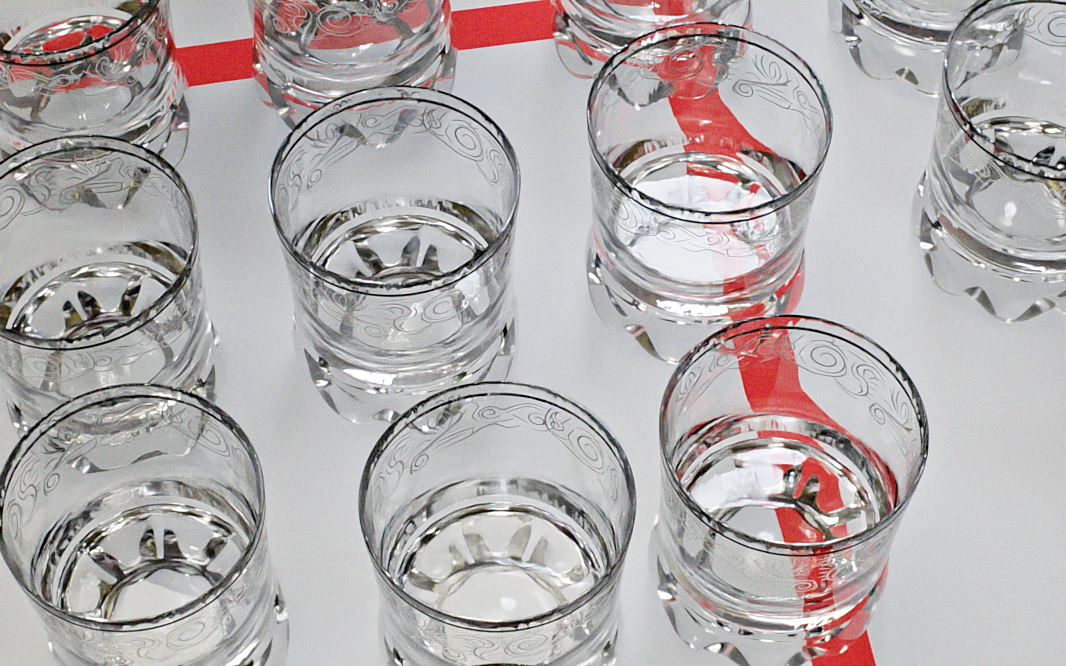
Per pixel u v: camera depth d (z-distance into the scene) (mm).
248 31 852
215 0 861
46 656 705
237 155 818
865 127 826
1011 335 774
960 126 711
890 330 775
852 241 796
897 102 832
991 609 714
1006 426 753
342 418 755
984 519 733
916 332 775
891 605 715
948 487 740
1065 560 724
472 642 621
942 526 732
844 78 839
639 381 763
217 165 816
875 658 705
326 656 706
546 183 811
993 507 735
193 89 836
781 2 860
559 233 798
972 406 758
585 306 781
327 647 708
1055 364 767
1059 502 736
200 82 838
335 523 733
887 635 709
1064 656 705
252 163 816
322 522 733
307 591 719
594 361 768
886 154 818
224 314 779
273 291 784
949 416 755
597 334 774
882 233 798
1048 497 737
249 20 855
